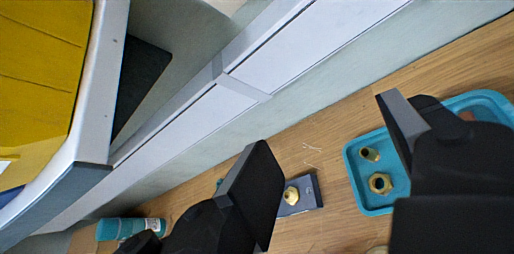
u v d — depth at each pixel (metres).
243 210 0.074
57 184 0.189
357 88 0.505
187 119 0.453
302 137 0.574
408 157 0.056
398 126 0.060
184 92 0.425
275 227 0.570
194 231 0.060
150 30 0.327
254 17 0.328
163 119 0.461
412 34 0.390
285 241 0.543
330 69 0.442
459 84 0.390
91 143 0.178
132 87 0.298
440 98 0.402
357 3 0.280
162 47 0.354
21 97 0.192
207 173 0.807
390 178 0.416
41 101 0.197
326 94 0.511
